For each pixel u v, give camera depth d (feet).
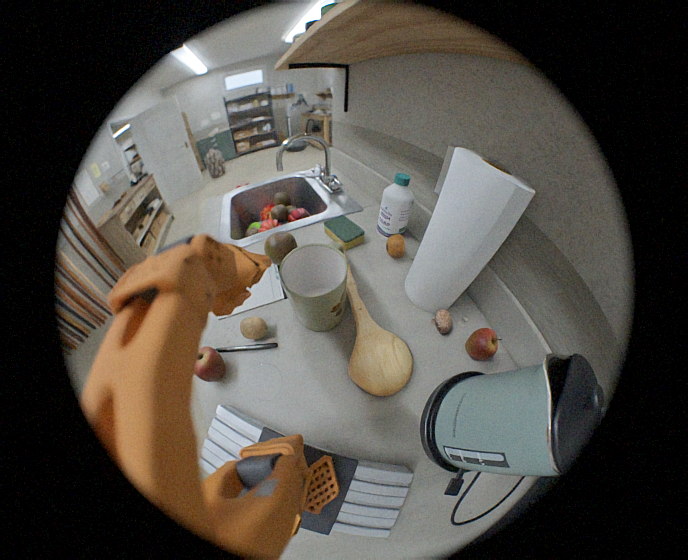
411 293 1.168
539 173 0.490
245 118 10.692
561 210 0.457
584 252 0.395
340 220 1.518
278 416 0.786
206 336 1.010
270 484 0.196
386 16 0.219
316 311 0.853
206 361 0.745
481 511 0.356
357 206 1.825
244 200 2.242
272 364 0.949
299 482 0.252
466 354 0.979
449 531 0.319
